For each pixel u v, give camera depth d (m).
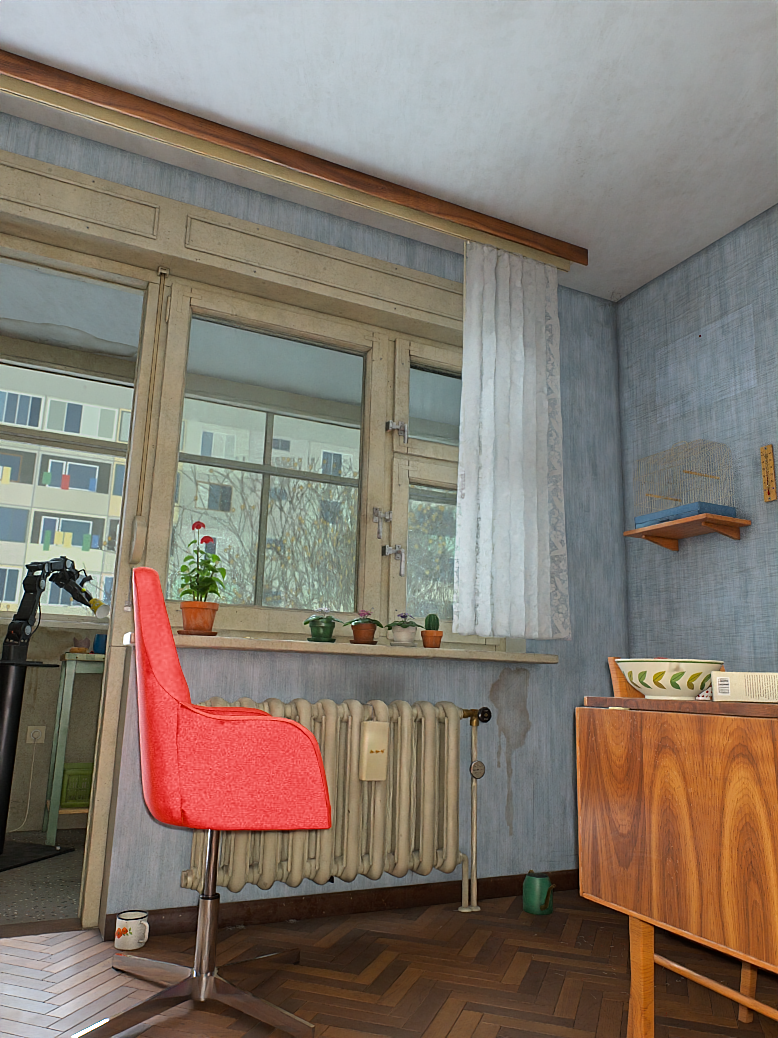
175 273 2.828
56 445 4.145
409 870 2.688
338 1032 1.691
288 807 1.697
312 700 2.643
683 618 3.058
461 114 2.486
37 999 1.815
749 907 1.270
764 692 1.421
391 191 2.823
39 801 3.794
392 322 3.161
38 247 2.642
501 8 2.093
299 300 3.001
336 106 2.468
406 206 2.852
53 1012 1.749
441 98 2.421
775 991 2.000
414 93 2.404
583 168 2.726
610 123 2.506
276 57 2.280
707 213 2.961
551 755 3.035
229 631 2.695
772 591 2.709
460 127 2.544
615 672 1.839
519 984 1.995
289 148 2.662
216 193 2.830
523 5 2.082
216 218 2.802
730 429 2.959
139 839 2.325
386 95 2.415
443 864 2.596
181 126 2.494
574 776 3.066
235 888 2.264
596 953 2.247
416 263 3.177
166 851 2.352
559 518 2.969
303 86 2.389
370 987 1.946
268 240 2.881
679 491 3.156
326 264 2.975
